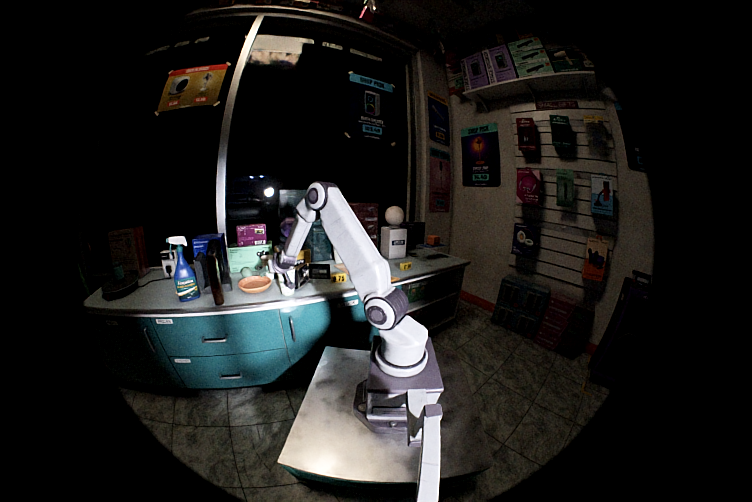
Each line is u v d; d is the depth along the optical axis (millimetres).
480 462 210
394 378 367
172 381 475
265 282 862
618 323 360
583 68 358
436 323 1328
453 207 1924
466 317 1531
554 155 936
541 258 1142
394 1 860
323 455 284
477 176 1624
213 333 597
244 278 834
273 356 742
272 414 626
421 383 346
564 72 494
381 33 1192
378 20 1073
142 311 407
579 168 772
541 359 832
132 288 492
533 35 557
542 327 983
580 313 720
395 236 1319
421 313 1287
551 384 598
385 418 361
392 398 341
